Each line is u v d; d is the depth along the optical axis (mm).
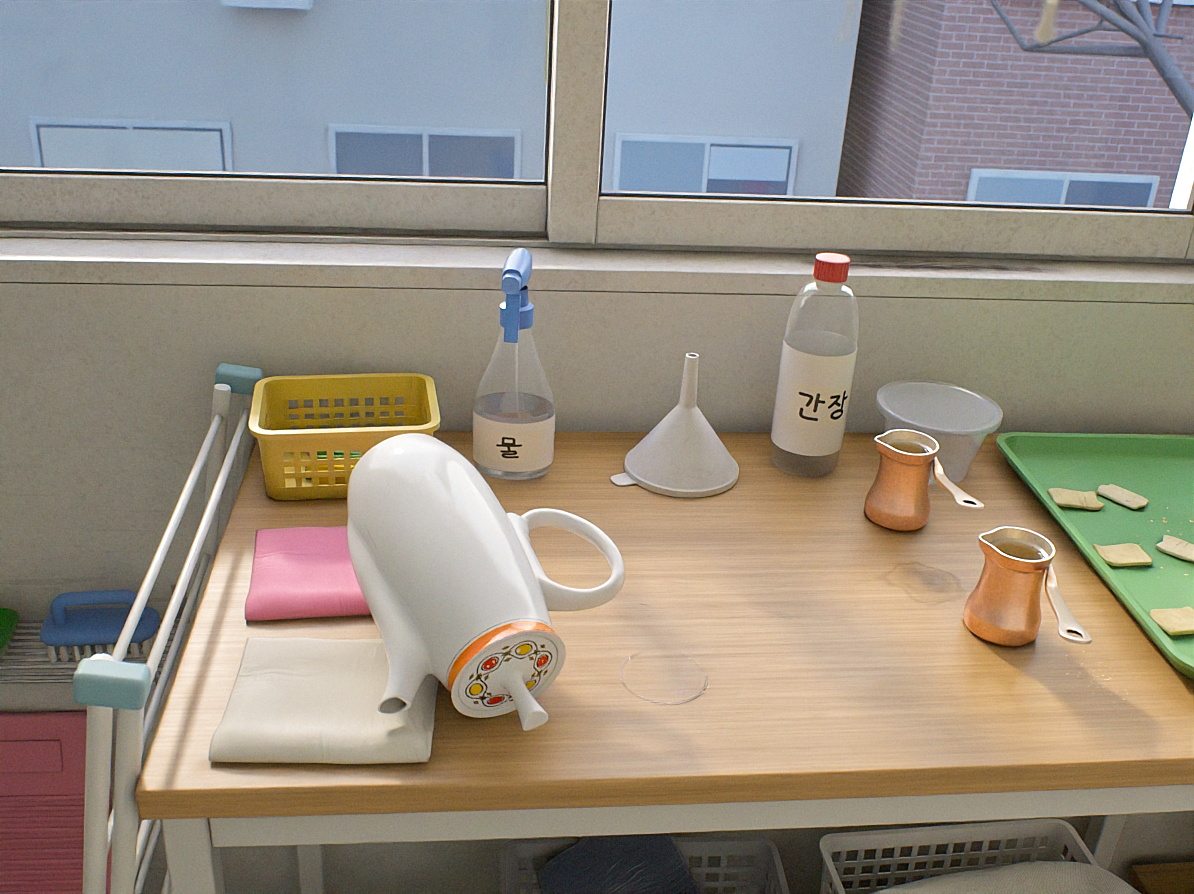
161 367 1198
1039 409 1325
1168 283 1272
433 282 1188
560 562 1023
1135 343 1299
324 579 968
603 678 880
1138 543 1100
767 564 1038
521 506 1107
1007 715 865
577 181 1217
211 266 1158
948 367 1289
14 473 1233
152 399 1212
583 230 1241
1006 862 1649
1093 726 859
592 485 1152
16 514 1255
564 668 889
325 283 1177
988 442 1290
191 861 791
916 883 1403
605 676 883
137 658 1256
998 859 1526
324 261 1177
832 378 1140
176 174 1218
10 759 1359
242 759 773
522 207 1263
